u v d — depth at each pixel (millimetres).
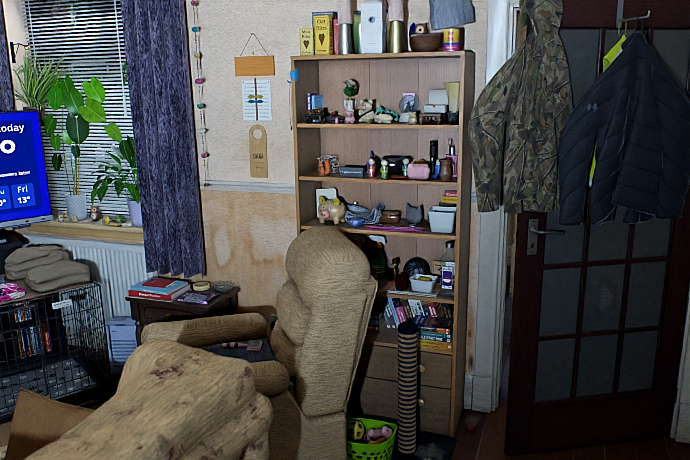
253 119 3329
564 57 2380
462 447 2944
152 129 3382
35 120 3643
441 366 2946
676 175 2463
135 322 3478
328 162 2937
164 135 3355
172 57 3234
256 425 1668
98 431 1376
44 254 3583
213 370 1617
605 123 2369
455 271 2809
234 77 3310
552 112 2403
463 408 3282
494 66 2830
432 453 2874
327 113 3149
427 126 2702
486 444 2963
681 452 2861
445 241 3099
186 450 1462
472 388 3269
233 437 1587
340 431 2511
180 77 3310
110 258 3798
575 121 2366
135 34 3331
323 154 3210
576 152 2377
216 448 1530
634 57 2320
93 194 3761
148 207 3542
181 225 3433
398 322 3163
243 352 2704
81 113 3711
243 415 1649
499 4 2762
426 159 3033
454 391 2953
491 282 3082
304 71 2947
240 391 1630
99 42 3789
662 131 2424
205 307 3253
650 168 2418
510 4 2765
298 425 2441
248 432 1637
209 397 1523
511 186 2448
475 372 3218
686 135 2434
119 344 3664
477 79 2890
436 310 3083
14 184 3631
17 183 3641
